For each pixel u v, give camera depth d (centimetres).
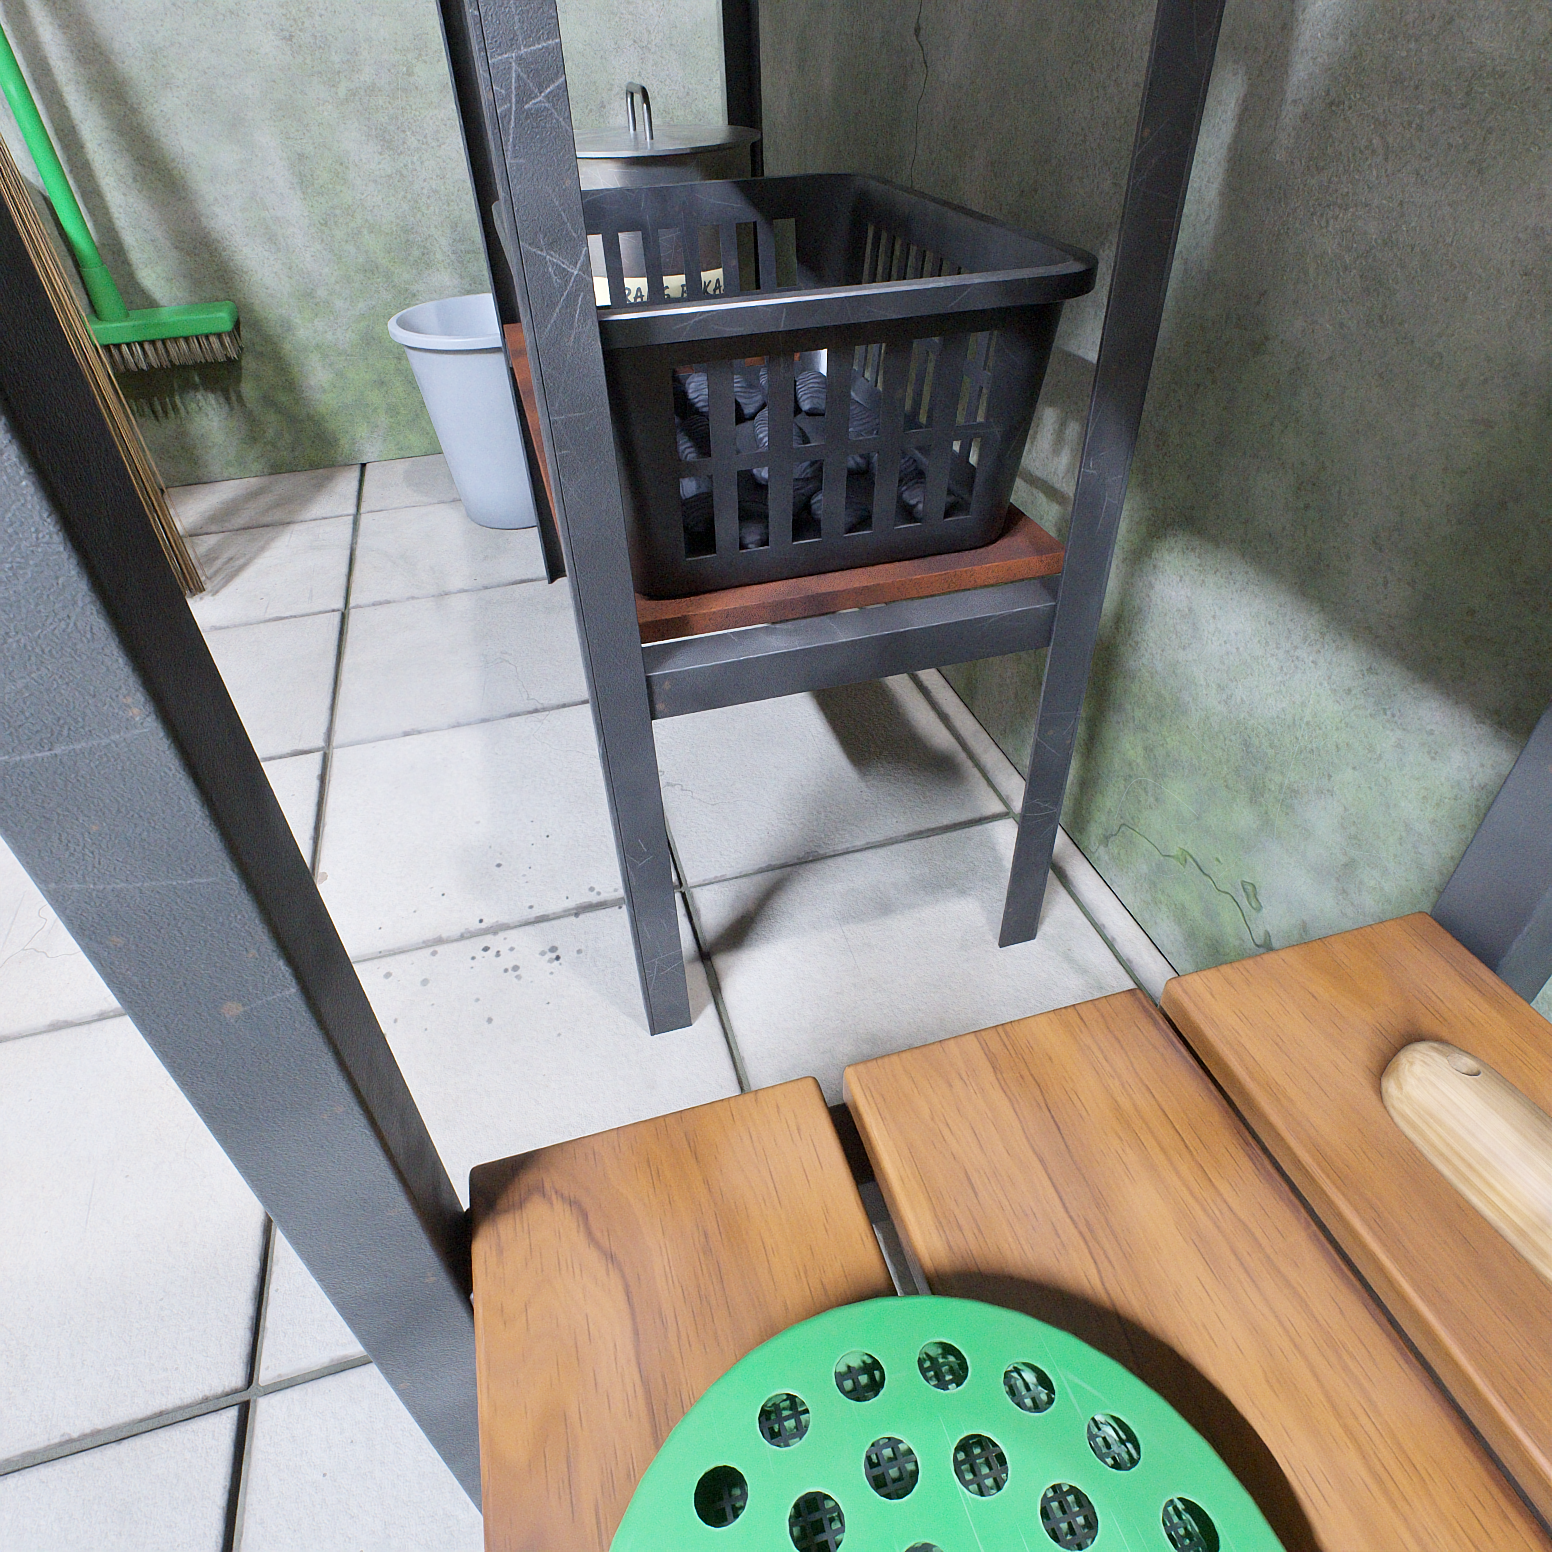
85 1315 45.8
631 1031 57.6
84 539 12.9
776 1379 20.8
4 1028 59.1
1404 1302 24.5
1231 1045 30.1
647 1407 22.8
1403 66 34.7
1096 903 64.6
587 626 40.2
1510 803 30.8
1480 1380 22.8
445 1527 39.0
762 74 102.0
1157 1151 27.5
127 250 111.4
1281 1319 23.9
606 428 35.6
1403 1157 27.1
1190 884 56.8
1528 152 31.2
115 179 107.4
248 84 105.8
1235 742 50.5
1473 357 34.3
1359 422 39.4
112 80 102.6
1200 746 53.4
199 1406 43.1
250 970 17.6
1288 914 49.2
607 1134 28.4
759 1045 56.6
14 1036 59.2
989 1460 21.7
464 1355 28.3
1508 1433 22.2
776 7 94.2
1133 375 40.4
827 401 41.0
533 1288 25.0
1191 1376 23.0
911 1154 27.6
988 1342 21.3
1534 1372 22.9
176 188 109.3
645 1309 24.5
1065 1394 20.4
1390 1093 25.5
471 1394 29.8
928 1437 19.6
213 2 101.2
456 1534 38.8
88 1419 42.4
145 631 14.3
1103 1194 26.5
